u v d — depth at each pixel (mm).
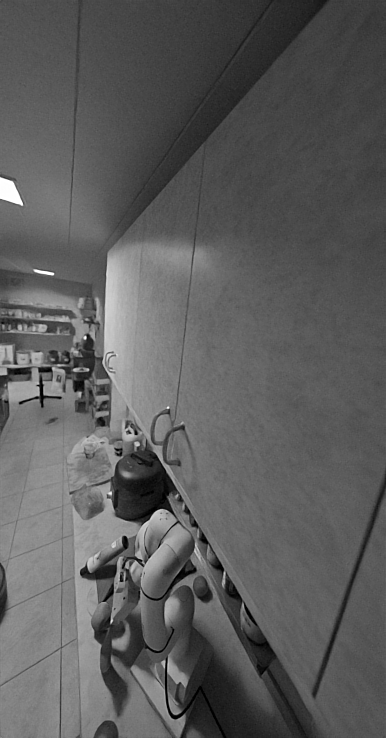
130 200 978
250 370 313
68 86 495
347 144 206
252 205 310
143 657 703
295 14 338
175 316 525
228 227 355
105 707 617
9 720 958
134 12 358
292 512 255
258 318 300
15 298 4639
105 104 528
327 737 220
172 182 541
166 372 571
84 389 4421
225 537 361
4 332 4669
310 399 236
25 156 762
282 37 366
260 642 626
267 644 640
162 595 536
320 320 227
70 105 542
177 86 466
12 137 678
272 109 280
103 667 661
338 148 212
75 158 740
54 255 2404
